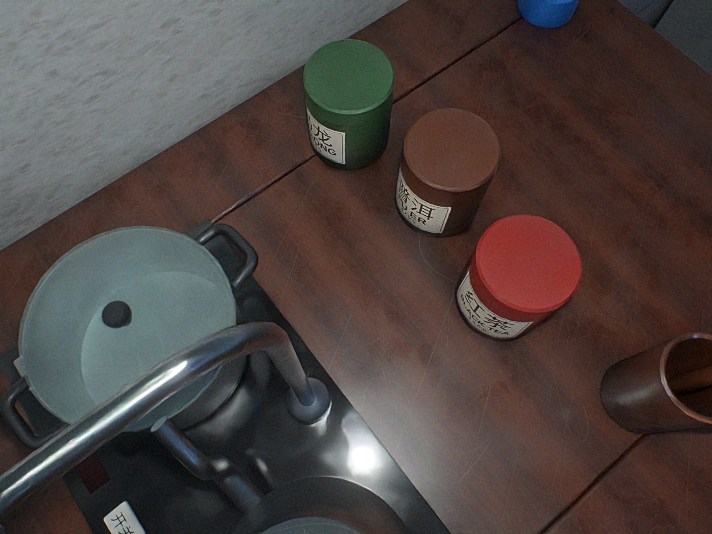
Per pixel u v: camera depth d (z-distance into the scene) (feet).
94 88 1.482
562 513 1.382
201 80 1.714
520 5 1.931
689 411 1.153
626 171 1.721
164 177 1.703
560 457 1.419
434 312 1.554
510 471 1.406
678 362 1.374
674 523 1.365
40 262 1.601
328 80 1.477
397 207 1.649
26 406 1.443
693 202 1.683
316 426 1.429
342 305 1.560
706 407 1.290
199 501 1.364
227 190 1.689
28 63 1.309
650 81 1.844
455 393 1.475
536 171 1.719
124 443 1.412
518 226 1.327
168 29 1.491
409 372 1.494
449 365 1.501
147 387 0.602
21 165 1.522
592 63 1.870
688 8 4.191
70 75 1.406
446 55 1.878
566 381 1.488
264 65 1.849
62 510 1.368
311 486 1.156
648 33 1.917
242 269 1.305
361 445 1.413
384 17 1.936
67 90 1.434
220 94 1.818
